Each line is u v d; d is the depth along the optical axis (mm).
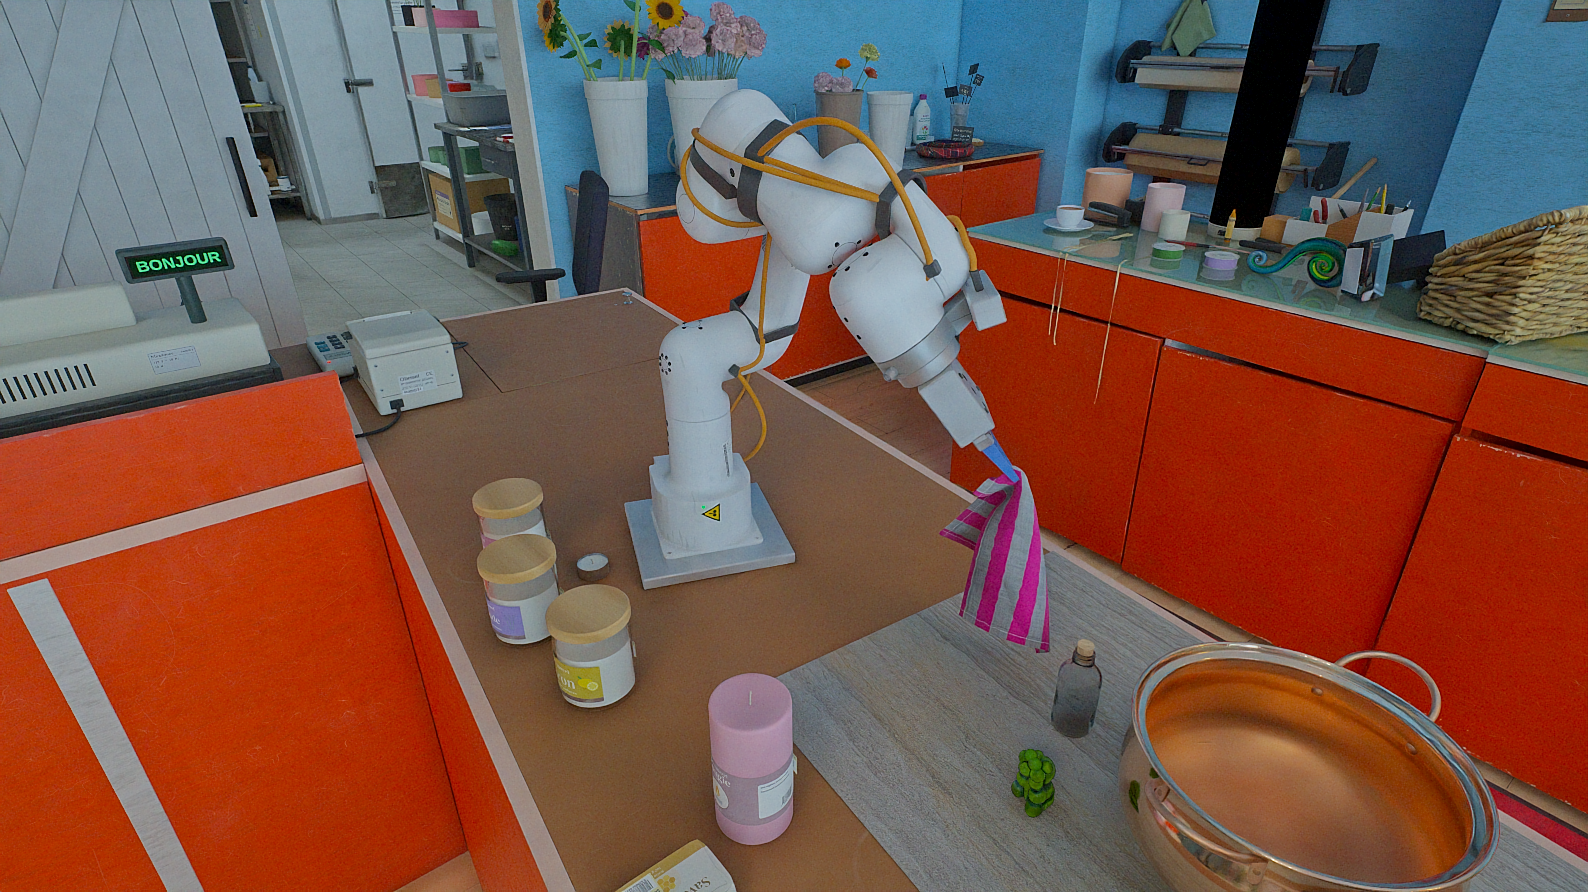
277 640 1343
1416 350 1794
